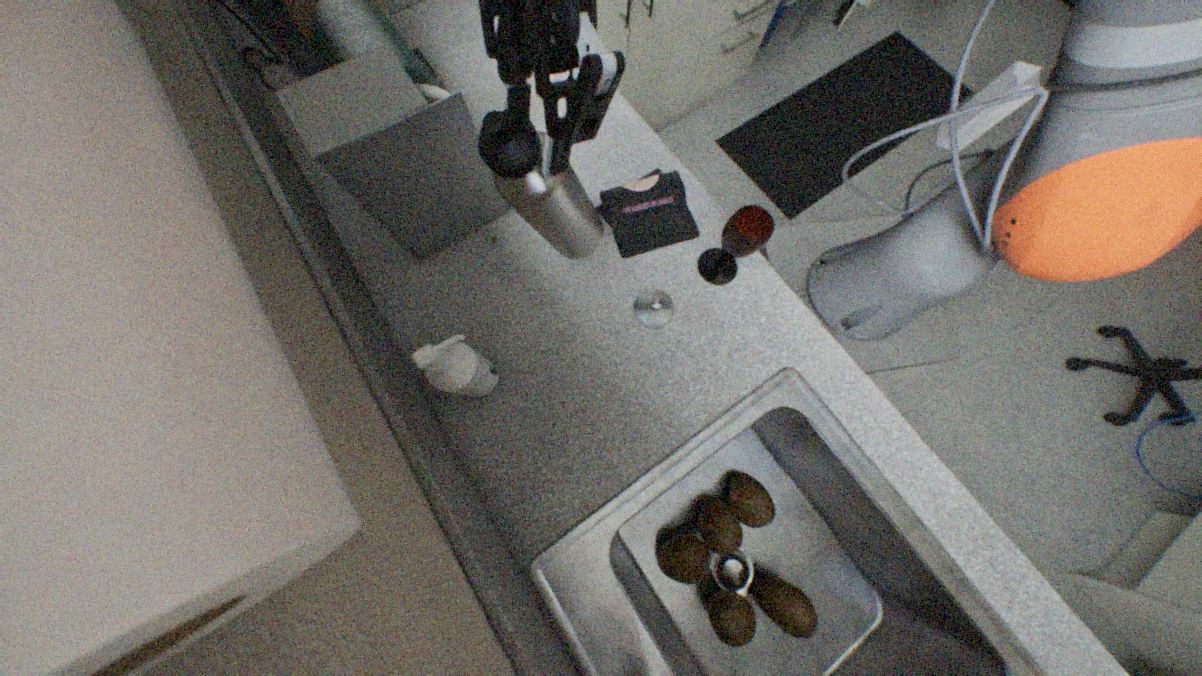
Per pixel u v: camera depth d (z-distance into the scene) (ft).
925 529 1.511
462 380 1.283
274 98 2.065
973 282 1.820
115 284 0.278
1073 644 1.421
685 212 1.911
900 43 6.370
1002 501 4.358
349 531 0.371
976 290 5.123
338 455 0.958
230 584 0.242
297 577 0.665
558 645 1.347
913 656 1.687
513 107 0.875
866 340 2.405
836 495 1.777
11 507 0.189
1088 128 1.047
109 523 0.207
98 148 0.332
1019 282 5.173
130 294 0.282
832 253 2.434
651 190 1.868
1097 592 3.960
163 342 0.279
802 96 5.985
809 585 1.944
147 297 0.290
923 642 1.694
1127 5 0.858
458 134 1.322
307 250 1.453
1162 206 1.049
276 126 1.980
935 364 4.810
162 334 0.282
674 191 1.885
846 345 2.393
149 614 0.198
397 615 0.822
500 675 1.027
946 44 6.439
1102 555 4.221
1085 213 1.145
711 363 1.698
